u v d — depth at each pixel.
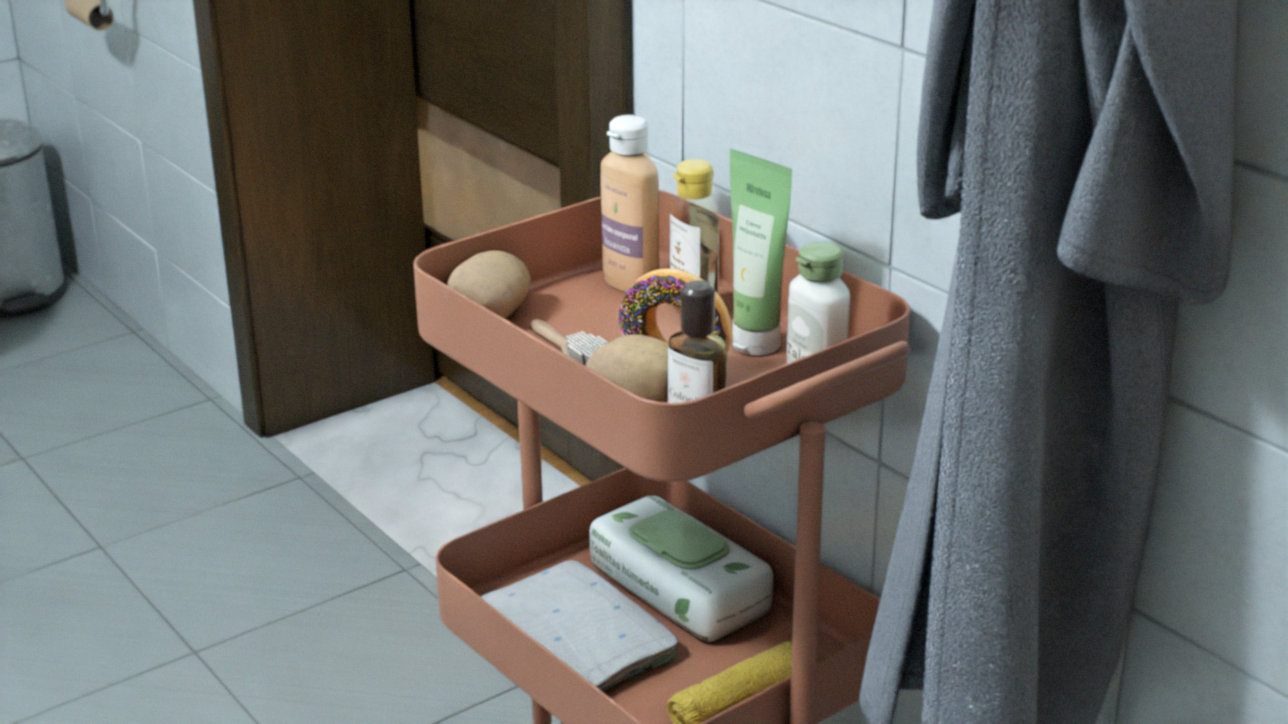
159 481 2.903
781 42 1.675
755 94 1.727
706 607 1.796
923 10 1.515
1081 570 1.482
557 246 1.816
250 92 2.773
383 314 3.074
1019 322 1.305
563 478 2.900
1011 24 1.234
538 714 2.058
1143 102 1.223
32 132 3.401
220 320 3.053
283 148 2.843
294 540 2.745
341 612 2.577
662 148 1.875
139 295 3.358
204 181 2.935
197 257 3.058
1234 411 1.369
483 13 2.737
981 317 1.315
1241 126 1.292
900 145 1.584
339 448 2.992
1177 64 1.190
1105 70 1.239
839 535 1.817
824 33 1.623
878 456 1.733
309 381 3.032
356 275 3.012
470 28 2.781
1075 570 1.486
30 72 3.513
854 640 1.815
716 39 1.751
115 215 3.340
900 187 1.600
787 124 1.701
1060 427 1.426
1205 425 1.396
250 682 2.434
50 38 3.358
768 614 1.867
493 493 2.861
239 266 2.880
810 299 1.567
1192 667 1.478
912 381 1.660
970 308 1.317
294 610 2.582
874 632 1.538
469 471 2.922
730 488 1.951
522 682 1.754
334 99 2.866
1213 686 1.465
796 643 1.620
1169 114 1.203
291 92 2.816
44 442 3.018
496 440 3.011
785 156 1.717
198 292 3.101
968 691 1.419
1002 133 1.263
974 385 1.334
